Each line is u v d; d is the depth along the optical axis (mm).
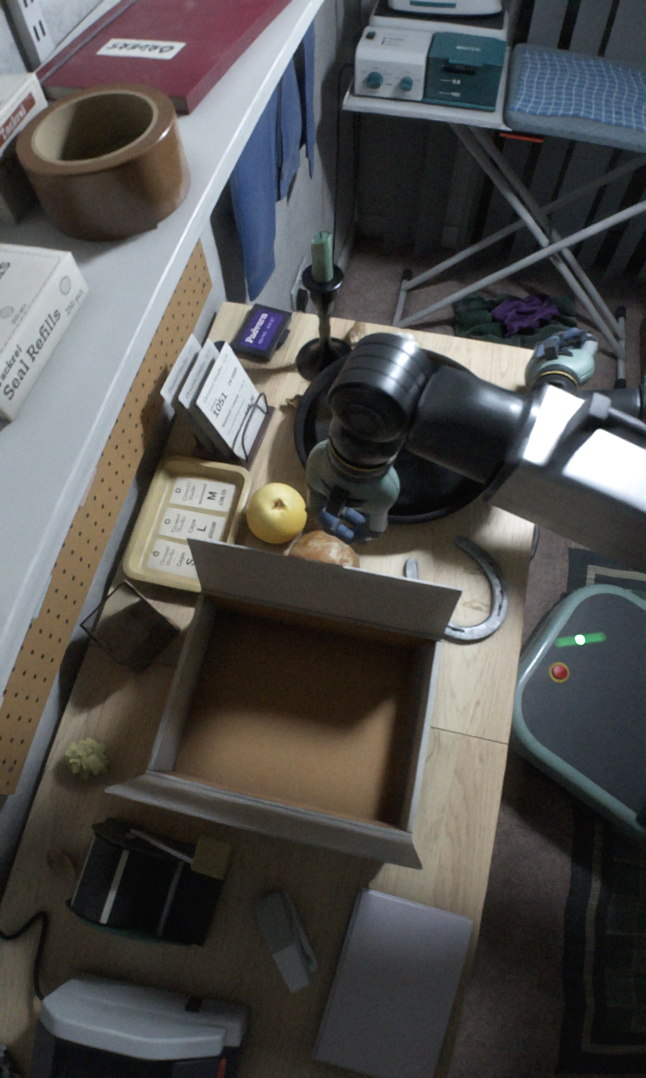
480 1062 1235
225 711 735
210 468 851
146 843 622
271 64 419
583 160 1672
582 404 355
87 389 302
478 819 678
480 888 649
